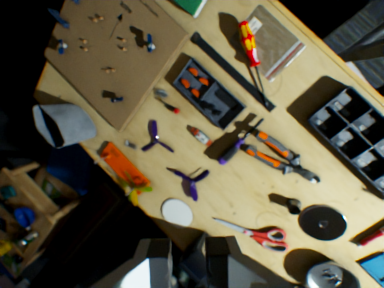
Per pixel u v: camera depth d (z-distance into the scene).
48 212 1.714
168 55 0.547
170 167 0.660
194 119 0.590
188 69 0.556
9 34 1.857
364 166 0.478
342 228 0.531
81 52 0.634
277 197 0.570
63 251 2.527
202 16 0.511
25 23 1.794
